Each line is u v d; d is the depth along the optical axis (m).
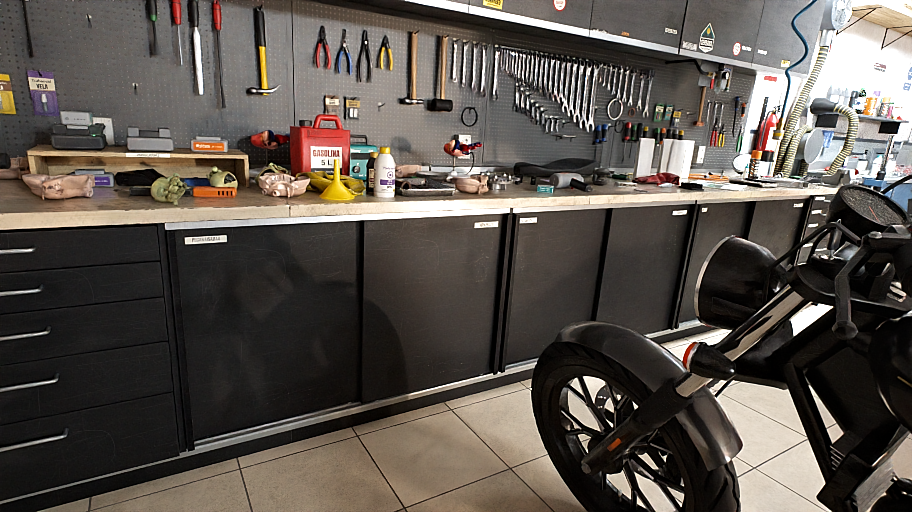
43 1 1.736
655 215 2.484
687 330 2.996
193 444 1.564
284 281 1.635
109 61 1.871
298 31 2.176
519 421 2.048
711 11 2.948
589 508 1.532
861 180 4.278
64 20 1.777
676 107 3.572
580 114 3.128
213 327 1.558
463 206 1.859
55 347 1.311
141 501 1.514
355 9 2.273
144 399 1.457
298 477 1.656
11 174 1.617
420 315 1.913
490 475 1.726
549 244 2.205
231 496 1.557
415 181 2.131
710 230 2.818
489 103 2.767
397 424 1.975
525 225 2.104
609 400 2.252
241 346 1.619
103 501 1.505
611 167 3.393
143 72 1.933
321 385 1.806
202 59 2.021
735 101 3.883
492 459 1.808
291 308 1.672
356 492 1.608
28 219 1.217
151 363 1.442
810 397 0.874
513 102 2.847
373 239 1.727
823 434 0.857
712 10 2.950
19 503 1.423
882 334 0.742
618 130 3.335
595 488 1.524
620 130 3.345
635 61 3.250
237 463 1.701
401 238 1.782
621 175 2.979
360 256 1.751
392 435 1.905
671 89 3.496
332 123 2.355
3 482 1.330
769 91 4.150
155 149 1.648
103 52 1.856
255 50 2.110
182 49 1.978
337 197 1.668
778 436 2.065
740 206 2.912
